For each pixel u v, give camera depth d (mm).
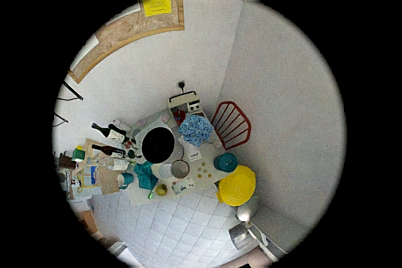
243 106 454
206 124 489
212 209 813
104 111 247
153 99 426
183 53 242
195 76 406
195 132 443
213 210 805
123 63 143
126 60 141
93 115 196
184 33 145
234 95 485
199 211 798
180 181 362
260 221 281
